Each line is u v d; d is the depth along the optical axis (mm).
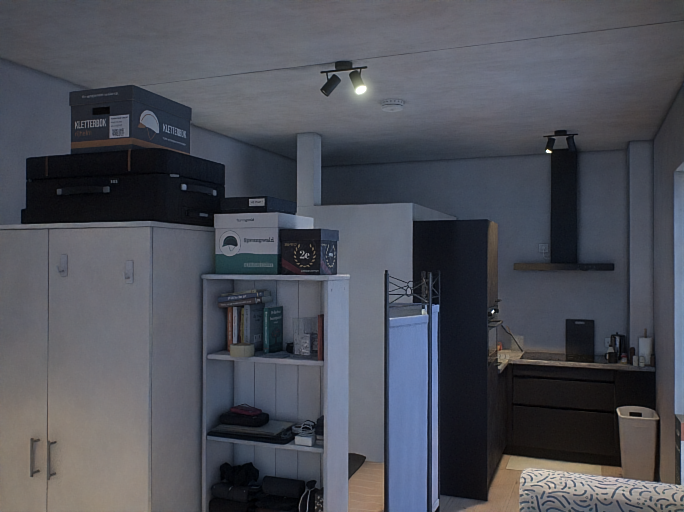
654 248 5667
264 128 5305
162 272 2495
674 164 4318
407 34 3103
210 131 5405
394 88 4070
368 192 7197
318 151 5549
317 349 2658
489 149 6267
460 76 3803
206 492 2725
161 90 4132
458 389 4984
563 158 6205
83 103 2674
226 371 2875
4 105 3504
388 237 5203
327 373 2517
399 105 4358
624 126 5191
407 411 3277
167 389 2524
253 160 6095
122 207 2515
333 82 3560
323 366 2768
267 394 2867
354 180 7260
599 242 6309
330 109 4636
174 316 2567
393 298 5183
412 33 3089
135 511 2436
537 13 2836
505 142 5898
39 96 3727
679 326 4307
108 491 2484
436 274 4241
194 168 2660
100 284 2508
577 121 5011
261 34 3108
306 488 2792
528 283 6553
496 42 3212
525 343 6558
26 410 2643
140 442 2430
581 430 5791
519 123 5088
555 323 6453
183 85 4013
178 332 2591
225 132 5474
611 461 5752
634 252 5792
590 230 6341
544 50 3332
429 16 2874
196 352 2710
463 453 4965
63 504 2566
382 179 7138
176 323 2579
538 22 2943
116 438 2472
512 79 3863
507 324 6626
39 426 2616
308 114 4796
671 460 4492
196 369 2710
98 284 2511
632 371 5642
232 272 2704
